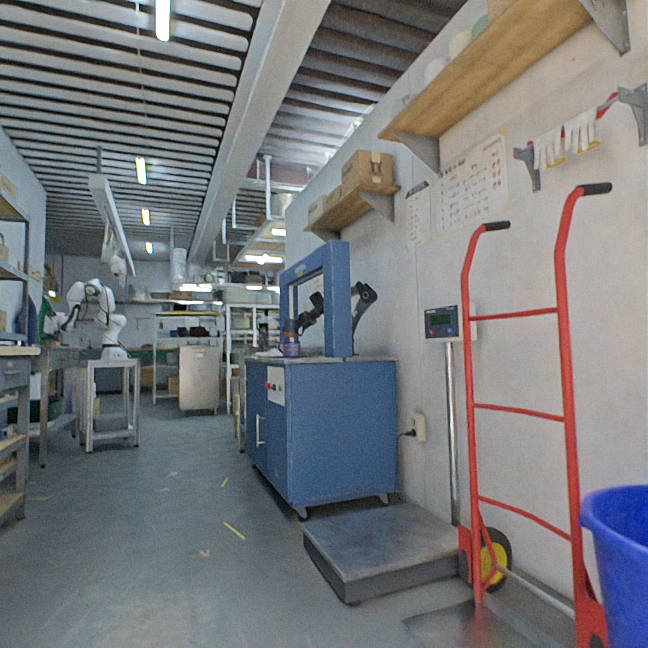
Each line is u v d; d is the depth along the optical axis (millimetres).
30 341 4080
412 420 2001
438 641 1088
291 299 2734
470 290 1680
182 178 4723
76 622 1203
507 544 1325
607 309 1161
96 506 2127
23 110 3332
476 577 1240
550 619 1172
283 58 2310
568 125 1182
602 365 1174
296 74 2977
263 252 5611
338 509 2026
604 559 692
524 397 1426
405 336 2125
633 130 1098
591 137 1109
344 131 3780
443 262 1843
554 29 1239
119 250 5119
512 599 1270
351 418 1940
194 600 1303
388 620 1187
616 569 659
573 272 1259
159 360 8709
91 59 2820
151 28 2516
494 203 1560
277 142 3953
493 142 1566
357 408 1955
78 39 2623
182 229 6725
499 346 1534
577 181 1248
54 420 3556
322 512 1993
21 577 1453
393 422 2020
